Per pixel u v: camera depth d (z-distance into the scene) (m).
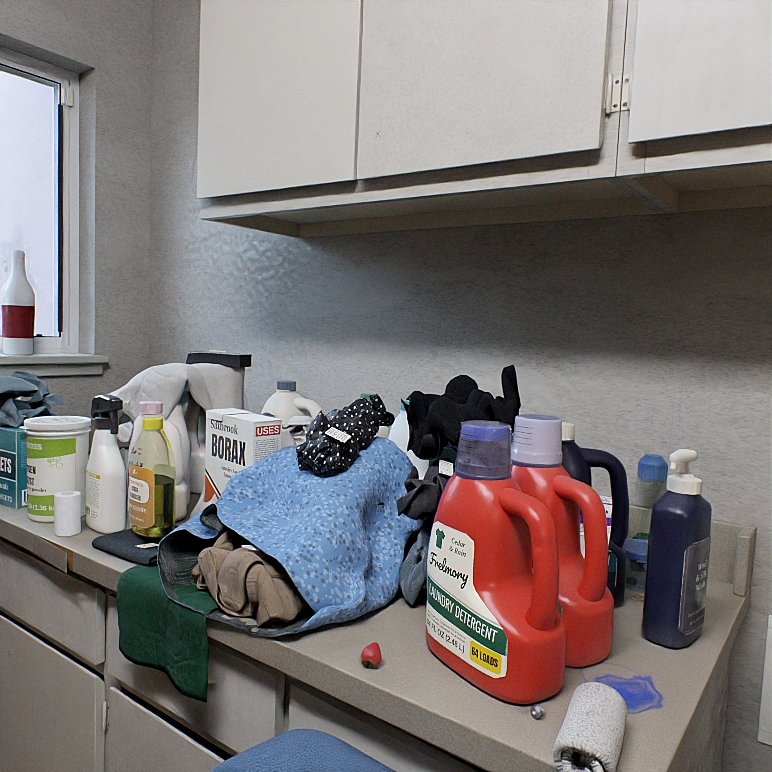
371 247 1.543
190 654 0.917
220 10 1.335
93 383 1.946
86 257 1.944
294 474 1.038
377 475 1.021
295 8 1.213
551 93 0.931
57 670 1.234
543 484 0.836
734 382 1.103
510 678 0.703
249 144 1.301
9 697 1.360
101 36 1.878
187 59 1.912
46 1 1.748
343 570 0.896
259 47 1.273
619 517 0.979
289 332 1.714
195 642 0.911
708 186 1.082
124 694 1.111
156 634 0.985
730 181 1.042
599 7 0.887
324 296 1.637
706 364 1.127
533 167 0.974
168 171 1.987
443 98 1.036
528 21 0.947
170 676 0.961
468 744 0.670
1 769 1.398
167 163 1.989
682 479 0.863
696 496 0.860
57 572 1.218
